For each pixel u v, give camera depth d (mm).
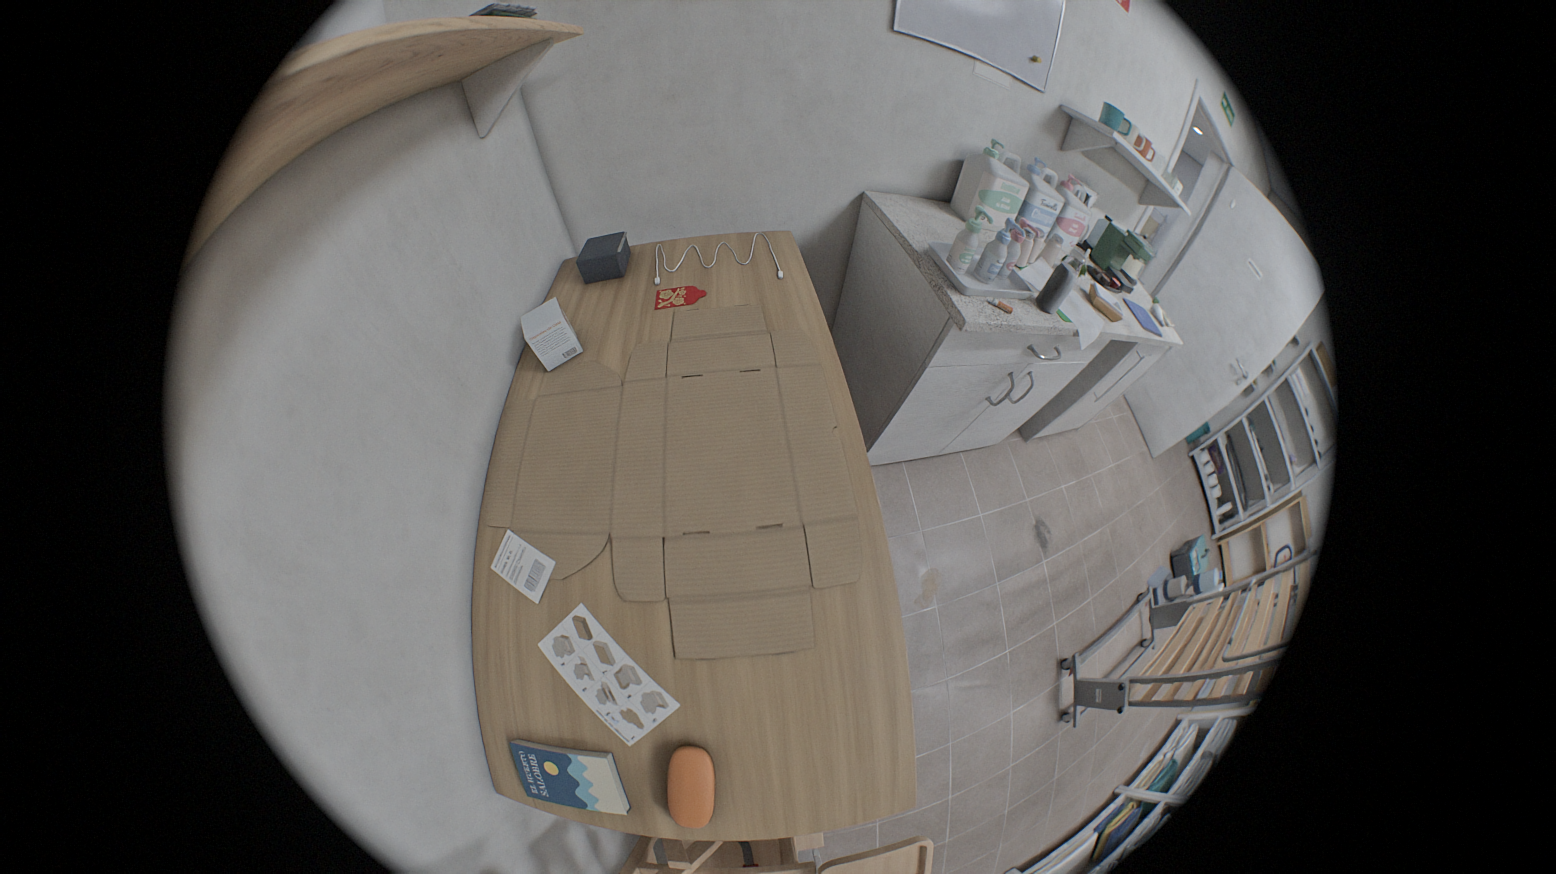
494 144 412
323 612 97
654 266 765
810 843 345
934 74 467
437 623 275
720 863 223
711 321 648
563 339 568
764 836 189
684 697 321
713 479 480
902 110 584
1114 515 1076
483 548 412
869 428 1078
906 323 752
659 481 479
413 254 293
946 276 592
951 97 518
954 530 1161
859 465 490
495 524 432
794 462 492
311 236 101
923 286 646
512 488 467
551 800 182
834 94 564
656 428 525
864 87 538
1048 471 1259
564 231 813
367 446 231
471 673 295
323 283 140
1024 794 393
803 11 359
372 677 120
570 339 579
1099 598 867
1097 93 288
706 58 468
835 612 381
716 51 454
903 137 658
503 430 525
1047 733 569
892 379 873
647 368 589
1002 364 702
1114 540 1003
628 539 433
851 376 1208
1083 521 1096
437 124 240
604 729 284
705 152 701
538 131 539
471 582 381
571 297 720
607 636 360
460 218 383
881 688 318
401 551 256
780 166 756
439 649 256
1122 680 391
